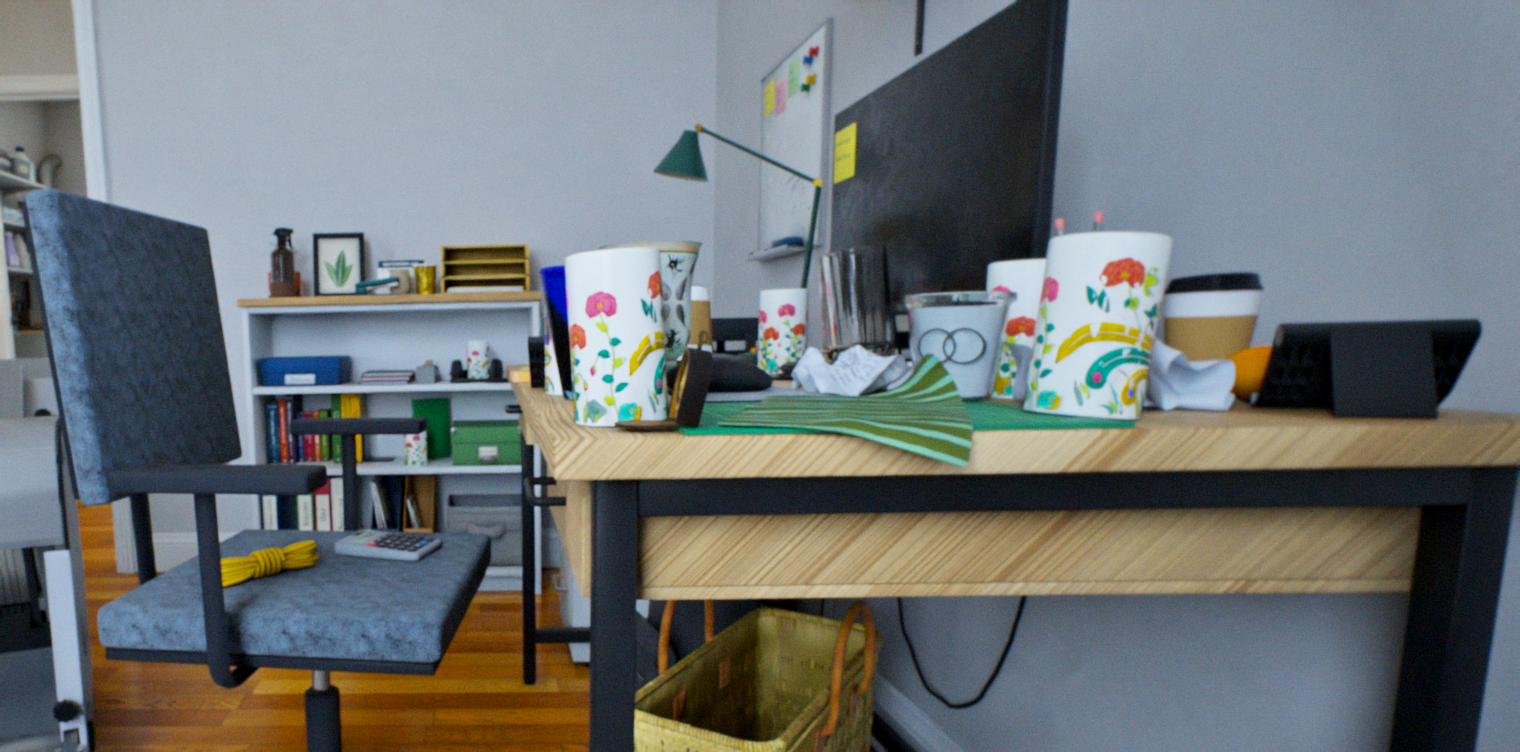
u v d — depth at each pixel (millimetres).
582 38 2779
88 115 2853
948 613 1420
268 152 2864
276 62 2823
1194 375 692
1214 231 892
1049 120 857
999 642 1278
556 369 983
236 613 1083
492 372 2731
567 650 2232
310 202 2883
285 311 2622
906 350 1426
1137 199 996
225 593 1161
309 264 2912
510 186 2853
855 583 638
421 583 1189
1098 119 1057
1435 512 605
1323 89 778
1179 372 704
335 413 2794
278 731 1807
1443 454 560
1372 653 742
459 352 2913
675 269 721
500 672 2097
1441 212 684
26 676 1535
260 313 2707
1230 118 873
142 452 1201
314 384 2699
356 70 2818
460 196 2863
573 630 1999
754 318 2029
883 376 862
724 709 1340
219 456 1430
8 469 1341
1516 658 637
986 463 571
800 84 2012
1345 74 758
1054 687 1154
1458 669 599
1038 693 1188
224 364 1482
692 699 1245
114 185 2897
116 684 2072
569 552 749
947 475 593
